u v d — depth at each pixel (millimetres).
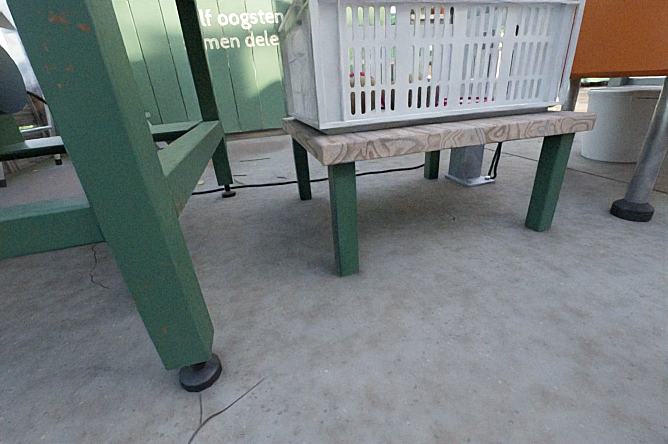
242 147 1495
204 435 234
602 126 819
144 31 1409
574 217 535
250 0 1476
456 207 615
